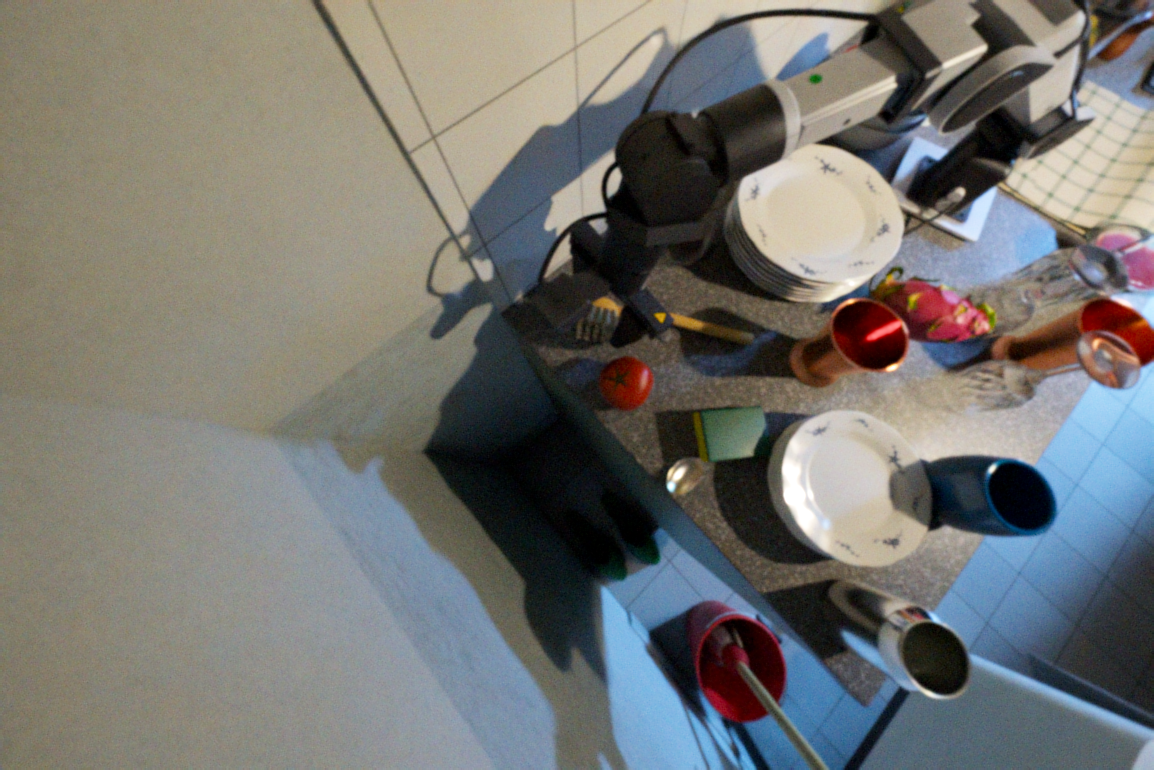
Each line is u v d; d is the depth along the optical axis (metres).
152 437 0.261
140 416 0.266
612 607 1.087
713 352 0.509
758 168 0.298
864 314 0.436
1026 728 0.610
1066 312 0.537
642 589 1.220
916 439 0.481
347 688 0.245
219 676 0.193
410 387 0.504
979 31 0.285
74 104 0.153
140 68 0.159
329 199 0.252
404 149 0.263
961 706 0.701
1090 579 1.254
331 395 0.401
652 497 0.671
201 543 0.235
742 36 0.445
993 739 0.630
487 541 0.647
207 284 0.237
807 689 1.150
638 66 0.359
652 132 0.282
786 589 0.428
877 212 0.499
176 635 0.191
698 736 0.845
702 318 0.523
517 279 0.486
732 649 0.998
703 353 0.509
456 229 0.346
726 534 0.444
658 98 0.417
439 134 0.268
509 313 0.520
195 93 0.175
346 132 0.230
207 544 0.238
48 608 0.161
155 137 0.176
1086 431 1.399
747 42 0.462
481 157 0.308
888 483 0.425
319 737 0.211
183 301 0.235
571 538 1.259
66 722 0.143
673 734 0.714
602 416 0.481
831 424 0.437
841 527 0.411
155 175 0.185
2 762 0.126
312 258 0.274
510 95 0.285
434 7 0.211
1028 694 0.642
